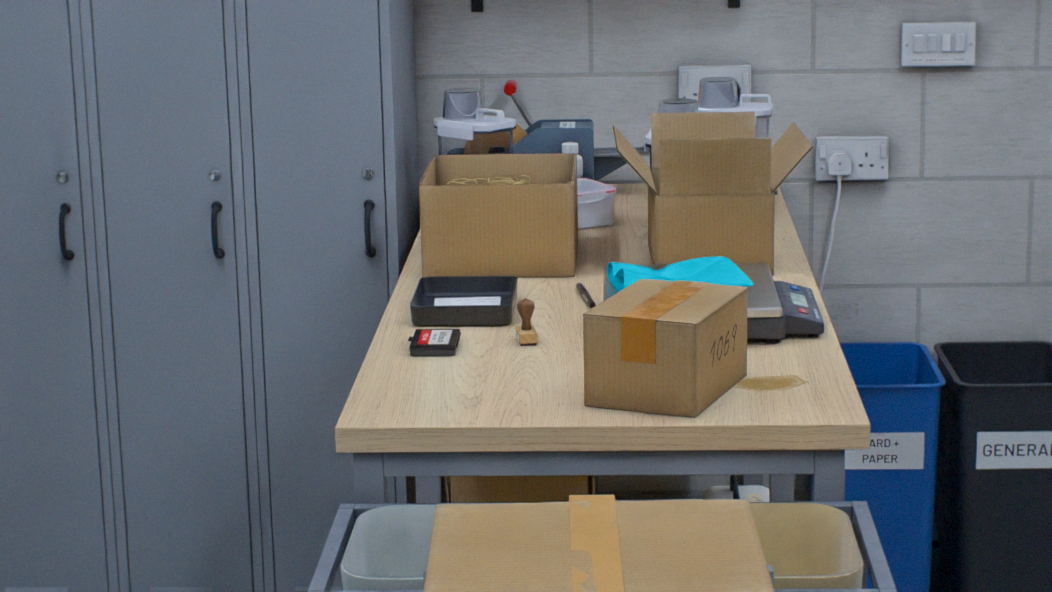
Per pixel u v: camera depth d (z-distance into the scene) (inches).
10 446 164.93
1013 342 176.73
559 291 140.12
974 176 174.82
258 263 160.77
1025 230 175.70
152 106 158.19
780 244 152.47
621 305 115.09
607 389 113.92
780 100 174.02
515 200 142.77
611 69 174.01
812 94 173.80
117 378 163.28
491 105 175.11
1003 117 173.59
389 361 124.34
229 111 158.05
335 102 157.55
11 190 160.15
